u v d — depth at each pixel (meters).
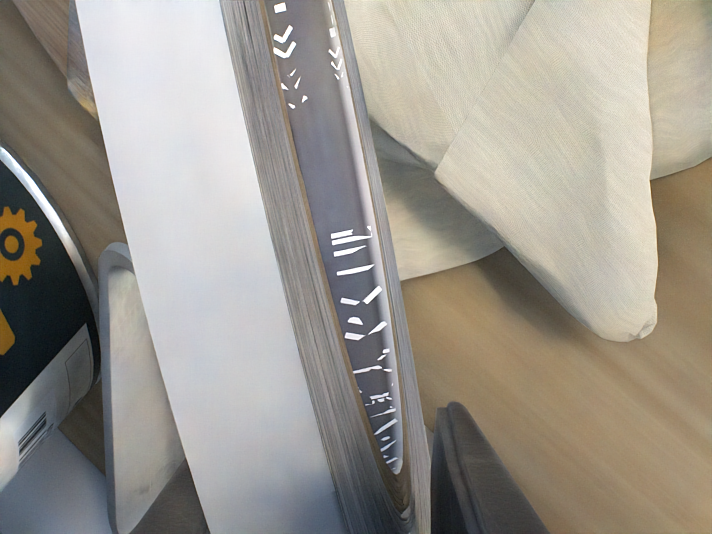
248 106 0.106
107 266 0.534
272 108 0.118
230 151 0.103
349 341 0.192
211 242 0.104
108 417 0.599
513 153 0.378
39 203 0.614
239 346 0.106
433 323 0.484
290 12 0.202
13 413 0.604
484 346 0.473
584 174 0.367
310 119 0.203
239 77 0.104
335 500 0.111
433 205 0.450
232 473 0.109
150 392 0.609
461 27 0.368
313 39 0.203
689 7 0.347
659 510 0.455
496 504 0.120
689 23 0.349
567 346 0.445
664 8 0.355
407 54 0.376
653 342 0.419
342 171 0.202
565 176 0.372
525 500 0.122
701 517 0.443
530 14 0.352
